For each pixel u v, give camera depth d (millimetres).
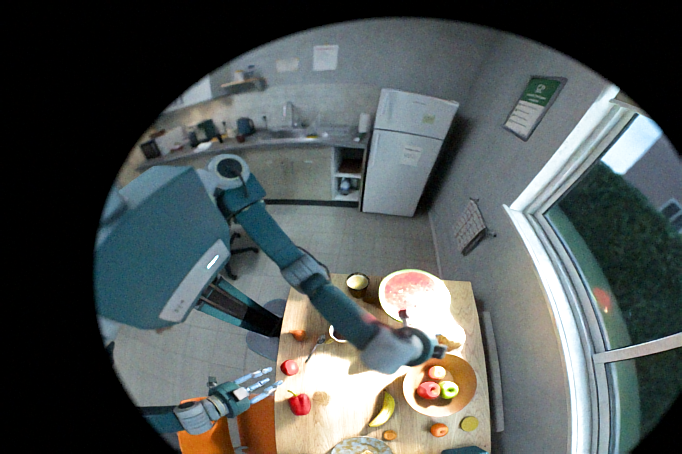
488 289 1074
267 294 1382
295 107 1202
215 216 263
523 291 803
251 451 479
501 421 675
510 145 837
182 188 169
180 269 222
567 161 593
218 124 1096
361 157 1902
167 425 131
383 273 1715
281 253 393
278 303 1130
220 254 320
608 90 220
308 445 424
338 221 1950
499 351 894
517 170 821
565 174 632
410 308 648
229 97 854
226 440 420
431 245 2017
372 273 1693
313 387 555
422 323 623
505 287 930
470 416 581
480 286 1158
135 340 753
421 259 1886
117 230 90
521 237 795
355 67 900
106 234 77
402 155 1399
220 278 518
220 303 548
